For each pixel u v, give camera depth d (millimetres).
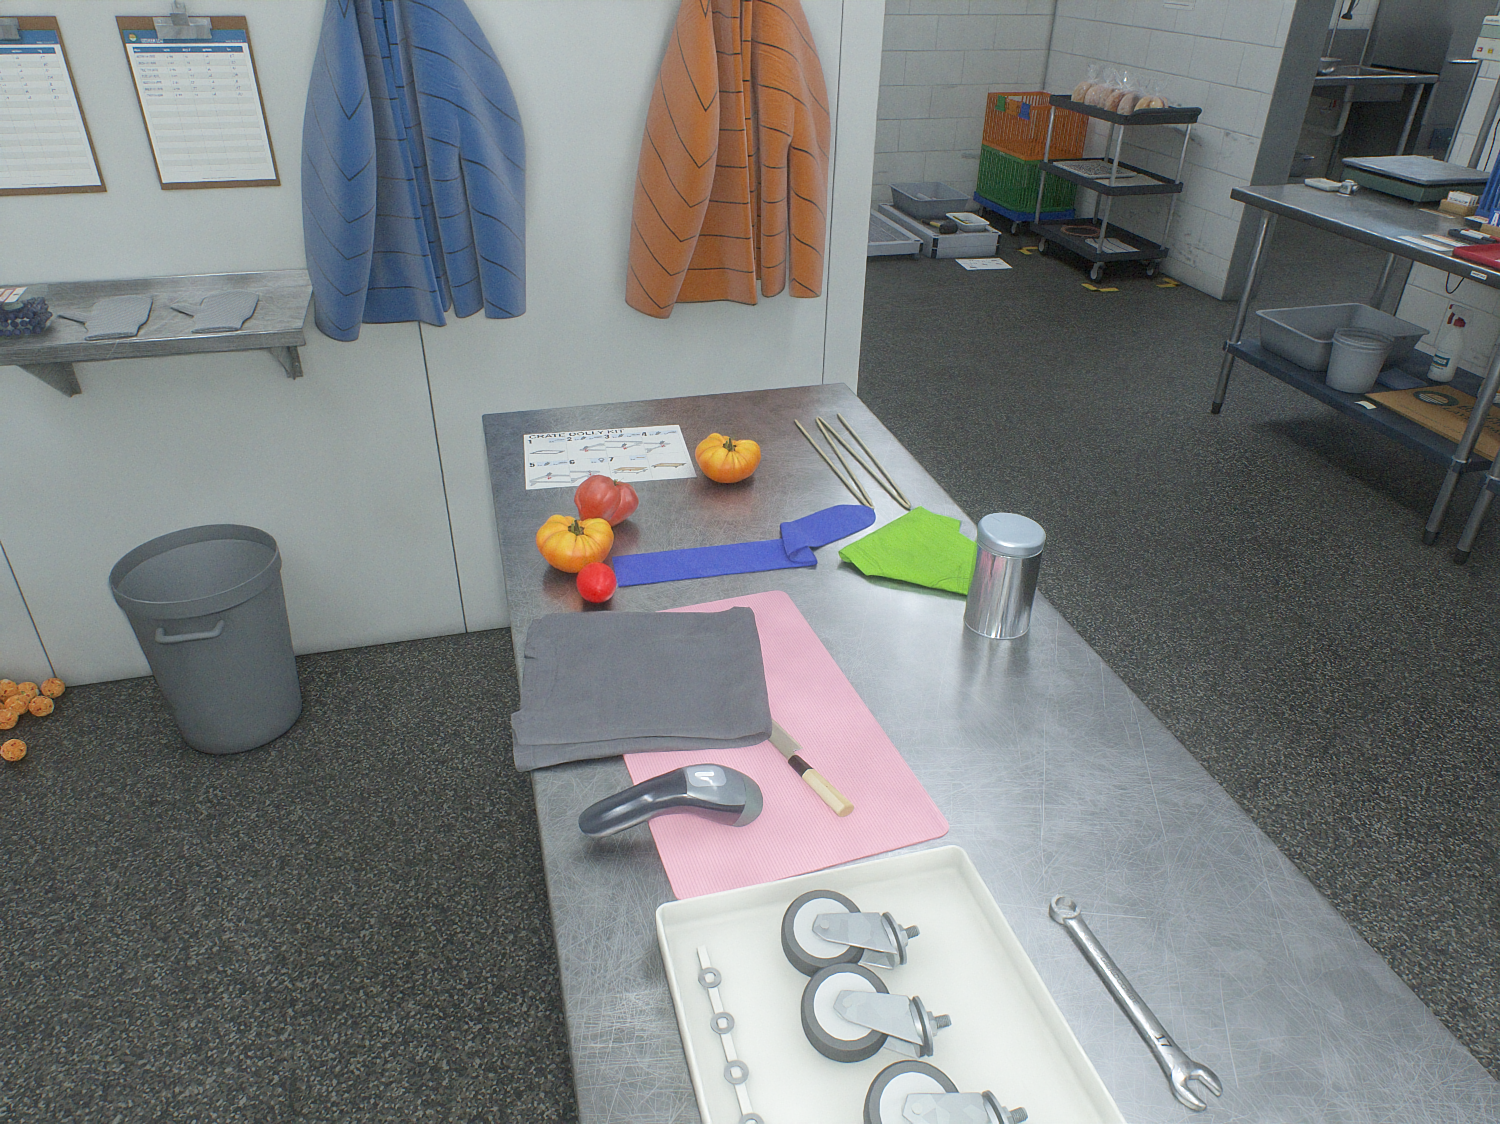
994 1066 843
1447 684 2764
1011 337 5073
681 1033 853
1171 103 5839
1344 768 2477
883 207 6846
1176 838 1065
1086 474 3801
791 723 1205
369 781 2385
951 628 1379
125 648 2645
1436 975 1986
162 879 2132
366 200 2084
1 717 2491
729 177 2315
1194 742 2548
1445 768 2483
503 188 2195
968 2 6637
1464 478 3825
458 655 2800
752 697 1209
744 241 2359
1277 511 3581
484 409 2578
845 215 2573
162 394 2361
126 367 2312
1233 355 4166
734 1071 828
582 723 1189
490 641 2857
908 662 1314
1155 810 1099
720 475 1692
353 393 2473
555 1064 1801
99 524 2470
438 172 2095
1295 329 3900
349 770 2414
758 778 1127
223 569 2517
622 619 1349
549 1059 1808
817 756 1158
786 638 1350
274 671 2420
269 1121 1707
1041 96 7072
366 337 2416
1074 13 6606
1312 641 2922
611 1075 836
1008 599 1327
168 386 2355
